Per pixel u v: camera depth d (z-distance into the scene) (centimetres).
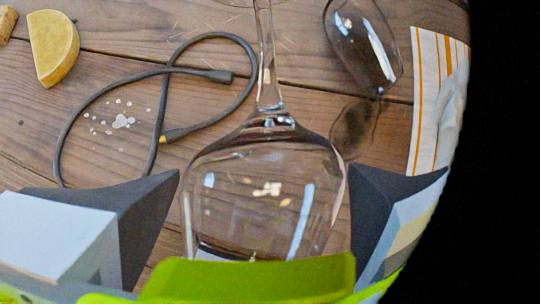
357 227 5.8
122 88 42.6
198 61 39.3
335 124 25.9
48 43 49.7
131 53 45.1
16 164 152.6
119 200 8.9
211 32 39.7
